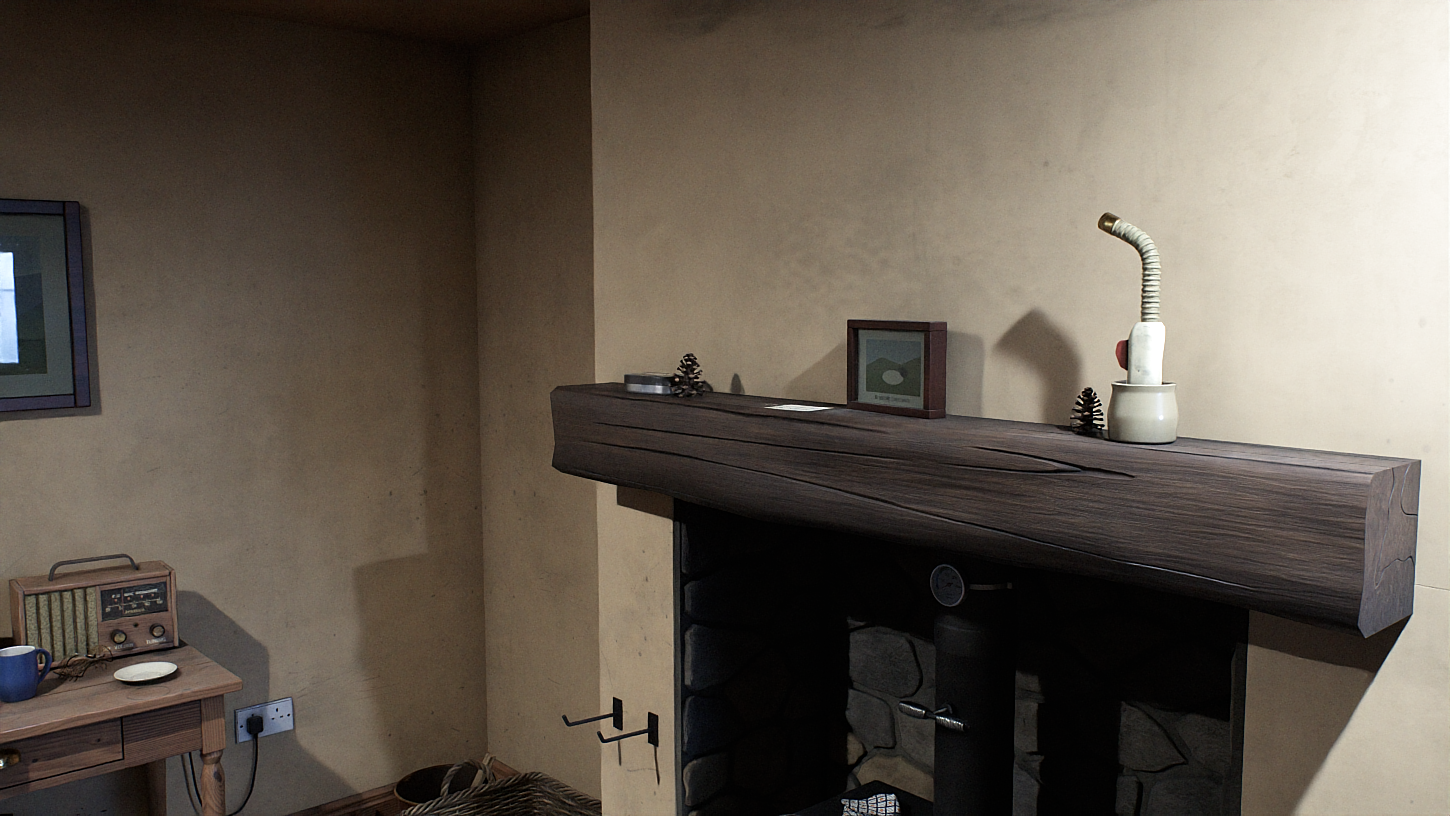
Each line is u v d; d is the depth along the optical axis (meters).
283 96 2.997
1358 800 1.288
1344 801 1.299
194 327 2.895
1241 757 1.386
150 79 2.788
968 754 1.855
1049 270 1.526
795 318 1.871
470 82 3.341
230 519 2.986
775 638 2.304
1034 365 1.553
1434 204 1.193
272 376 3.030
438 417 3.350
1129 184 1.436
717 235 1.994
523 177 3.182
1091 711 1.962
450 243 3.336
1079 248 1.492
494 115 3.268
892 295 1.722
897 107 1.691
